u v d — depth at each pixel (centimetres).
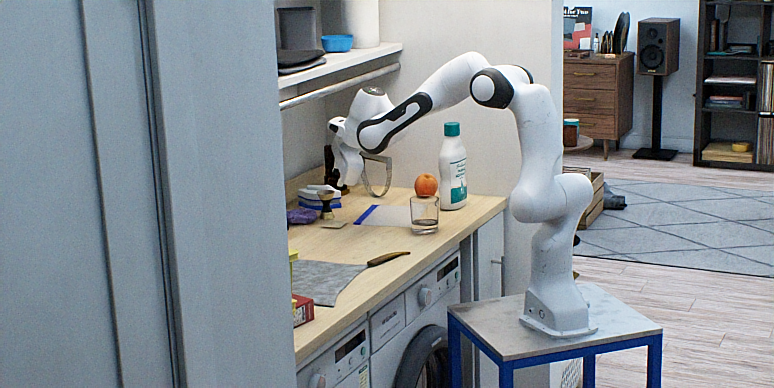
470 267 332.7
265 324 197.2
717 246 578.3
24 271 143.7
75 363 154.1
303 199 346.5
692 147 781.8
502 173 349.1
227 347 186.7
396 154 364.6
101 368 159.2
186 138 168.5
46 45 143.8
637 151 784.2
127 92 158.1
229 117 181.4
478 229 330.9
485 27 339.3
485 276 339.9
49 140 145.8
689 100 775.9
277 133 195.3
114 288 159.2
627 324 288.8
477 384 344.4
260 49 188.1
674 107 781.9
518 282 356.2
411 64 353.9
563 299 284.9
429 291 306.3
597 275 543.4
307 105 361.3
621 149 801.4
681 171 734.0
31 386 146.7
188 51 167.1
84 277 154.2
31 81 141.9
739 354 446.7
